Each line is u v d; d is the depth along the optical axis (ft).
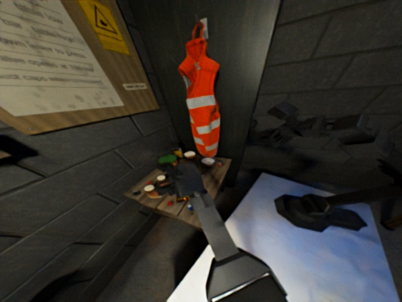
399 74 1.750
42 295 1.335
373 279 1.124
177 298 1.116
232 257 0.564
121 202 1.987
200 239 2.705
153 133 2.271
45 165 1.112
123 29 1.369
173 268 2.289
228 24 1.191
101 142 1.489
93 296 1.946
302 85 2.224
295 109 0.821
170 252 2.527
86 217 1.549
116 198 1.878
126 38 1.419
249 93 1.608
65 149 1.208
